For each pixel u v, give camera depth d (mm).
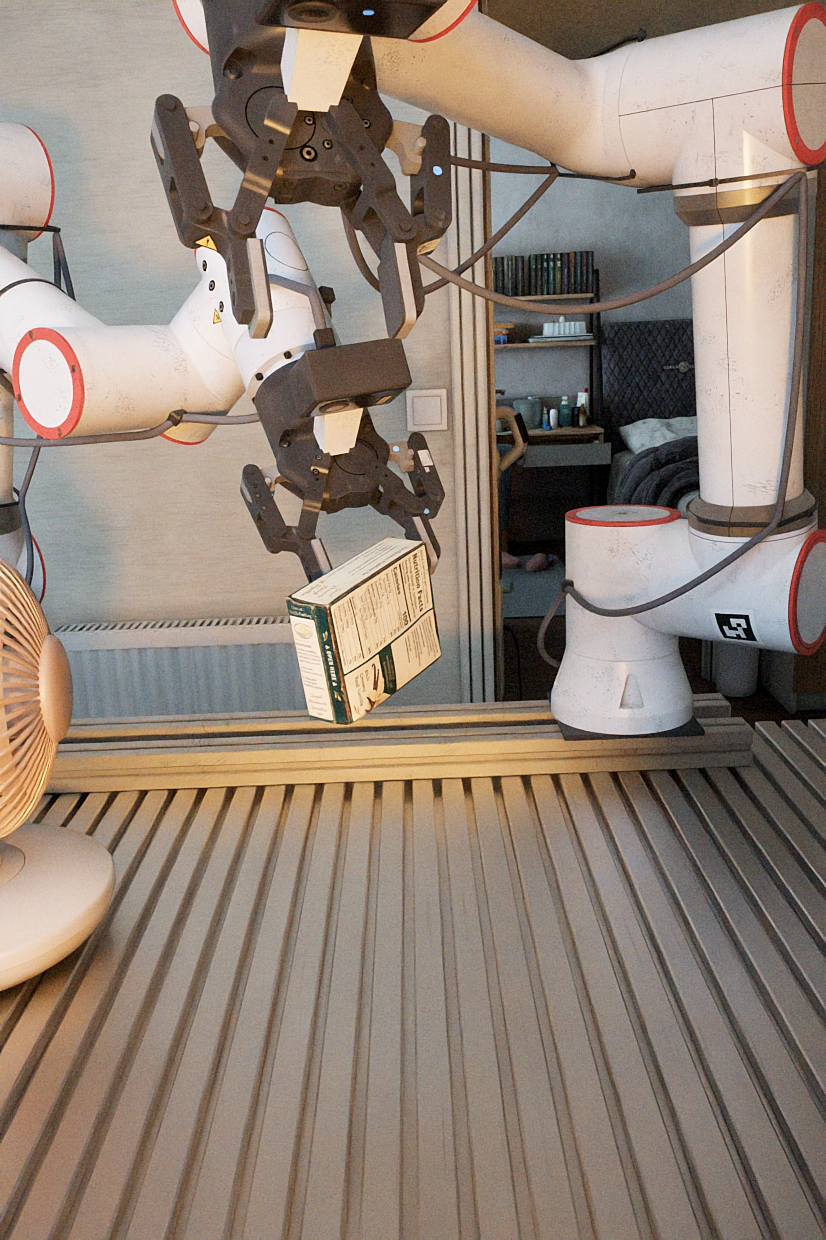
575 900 865
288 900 885
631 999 755
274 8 414
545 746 1104
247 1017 733
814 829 976
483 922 862
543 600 5337
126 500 2240
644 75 874
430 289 895
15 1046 713
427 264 754
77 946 800
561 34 3502
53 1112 655
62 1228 576
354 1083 674
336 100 479
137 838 1008
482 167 908
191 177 459
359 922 847
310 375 668
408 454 774
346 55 458
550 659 1187
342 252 2114
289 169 477
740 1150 606
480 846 966
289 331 767
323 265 2120
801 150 841
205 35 679
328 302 833
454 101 797
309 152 481
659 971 786
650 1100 638
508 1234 548
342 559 2265
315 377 668
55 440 870
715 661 4004
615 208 6246
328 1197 576
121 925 857
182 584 2283
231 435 2204
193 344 834
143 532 2256
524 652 4511
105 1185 591
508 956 792
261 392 769
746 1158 595
